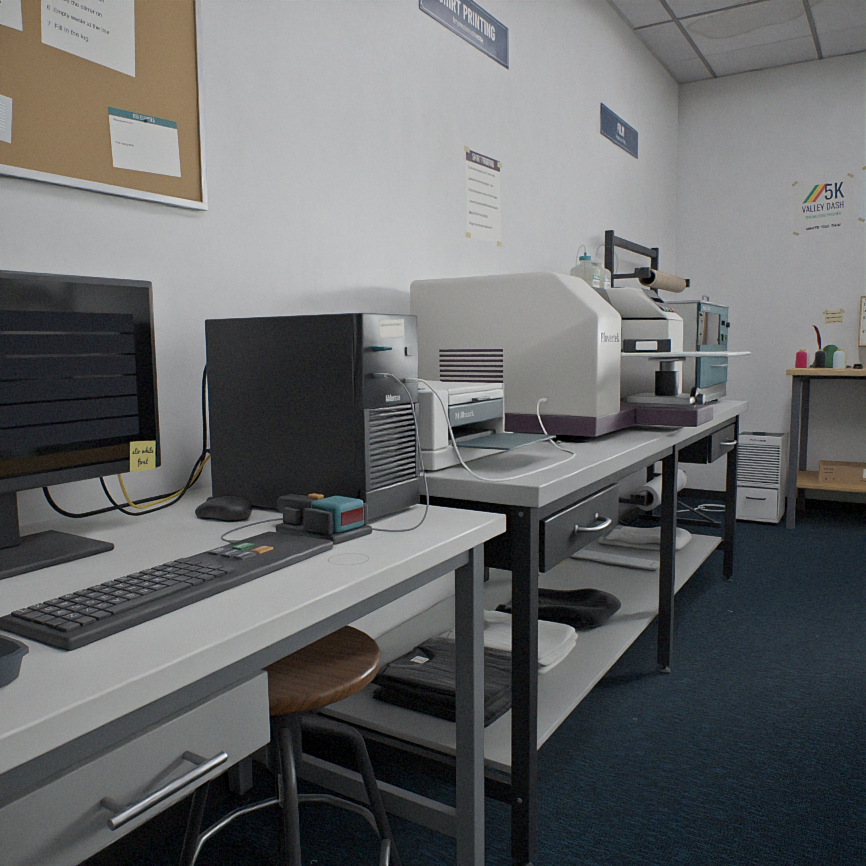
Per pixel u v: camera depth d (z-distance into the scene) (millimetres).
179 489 1597
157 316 1528
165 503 1475
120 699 680
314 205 1918
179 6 1518
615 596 2530
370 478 1305
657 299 2542
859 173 4378
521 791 1460
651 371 2473
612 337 1954
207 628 814
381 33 2122
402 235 2260
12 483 1072
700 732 2017
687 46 4235
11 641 704
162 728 780
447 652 1913
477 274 2670
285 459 1351
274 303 1813
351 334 1245
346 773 1549
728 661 2466
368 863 1519
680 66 4546
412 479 1384
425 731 1658
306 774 1600
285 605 885
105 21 1377
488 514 1349
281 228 1820
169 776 790
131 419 1237
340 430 1277
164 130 1502
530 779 1454
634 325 2487
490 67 2680
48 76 1293
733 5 3711
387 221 2192
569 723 2078
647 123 4320
